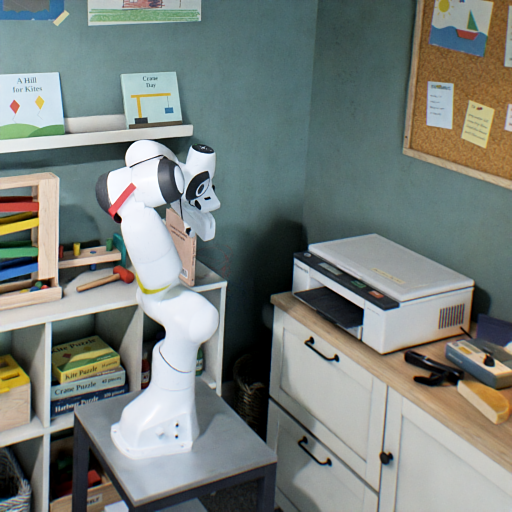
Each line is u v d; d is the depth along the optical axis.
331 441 2.261
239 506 2.613
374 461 2.106
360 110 2.762
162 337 2.717
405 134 2.551
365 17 2.712
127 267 2.597
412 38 2.526
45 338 2.256
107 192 1.854
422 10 2.461
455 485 1.873
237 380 2.812
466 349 2.079
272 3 2.839
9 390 2.260
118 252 2.556
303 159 3.044
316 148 2.993
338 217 2.904
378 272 2.261
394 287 2.166
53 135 2.458
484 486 1.798
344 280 2.247
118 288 2.435
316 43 2.955
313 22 2.942
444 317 2.211
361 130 2.764
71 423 2.348
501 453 1.742
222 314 2.538
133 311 2.418
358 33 2.748
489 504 1.790
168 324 1.891
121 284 2.465
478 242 2.347
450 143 2.400
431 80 2.451
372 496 2.123
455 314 2.231
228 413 2.092
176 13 2.660
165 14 2.641
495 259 2.298
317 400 2.316
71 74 2.526
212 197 2.325
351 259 2.350
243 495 2.665
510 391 1.987
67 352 2.464
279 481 2.518
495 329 2.212
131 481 1.819
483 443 1.776
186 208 2.372
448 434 1.871
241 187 2.930
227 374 3.066
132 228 1.795
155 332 2.837
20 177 2.294
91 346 2.504
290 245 3.095
